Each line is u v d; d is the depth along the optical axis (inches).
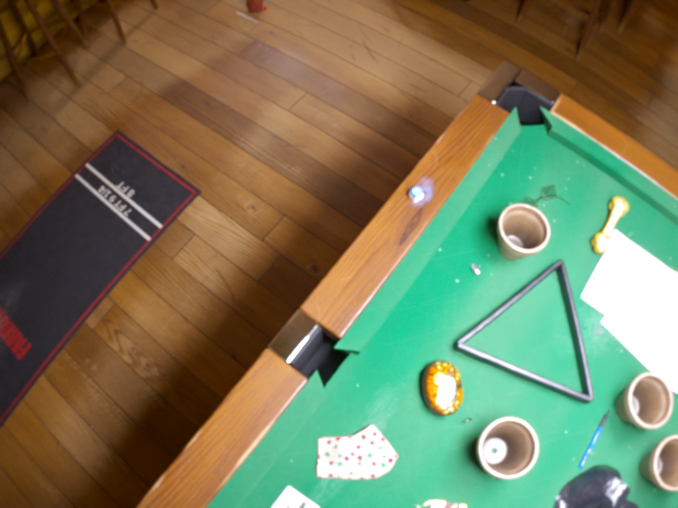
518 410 37.70
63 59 83.67
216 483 33.70
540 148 47.95
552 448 36.40
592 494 32.85
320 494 35.04
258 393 36.54
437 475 35.69
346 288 40.01
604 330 40.39
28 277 73.79
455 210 43.03
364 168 82.81
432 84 90.87
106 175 81.77
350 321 38.93
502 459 35.86
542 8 102.65
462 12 100.28
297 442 36.61
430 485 35.38
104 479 61.90
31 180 81.66
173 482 33.56
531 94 49.24
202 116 87.07
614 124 88.87
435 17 99.16
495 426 34.30
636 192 45.75
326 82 90.50
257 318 72.29
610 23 102.32
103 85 90.79
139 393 67.26
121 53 94.52
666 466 34.62
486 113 47.54
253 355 70.09
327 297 39.69
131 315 71.95
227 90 89.62
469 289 41.80
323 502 34.79
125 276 74.46
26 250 75.76
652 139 87.90
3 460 61.65
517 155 47.49
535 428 37.09
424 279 42.11
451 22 98.66
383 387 38.45
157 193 80.31
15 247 75.95
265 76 91.06
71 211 78.85
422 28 97.48
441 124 86.96
